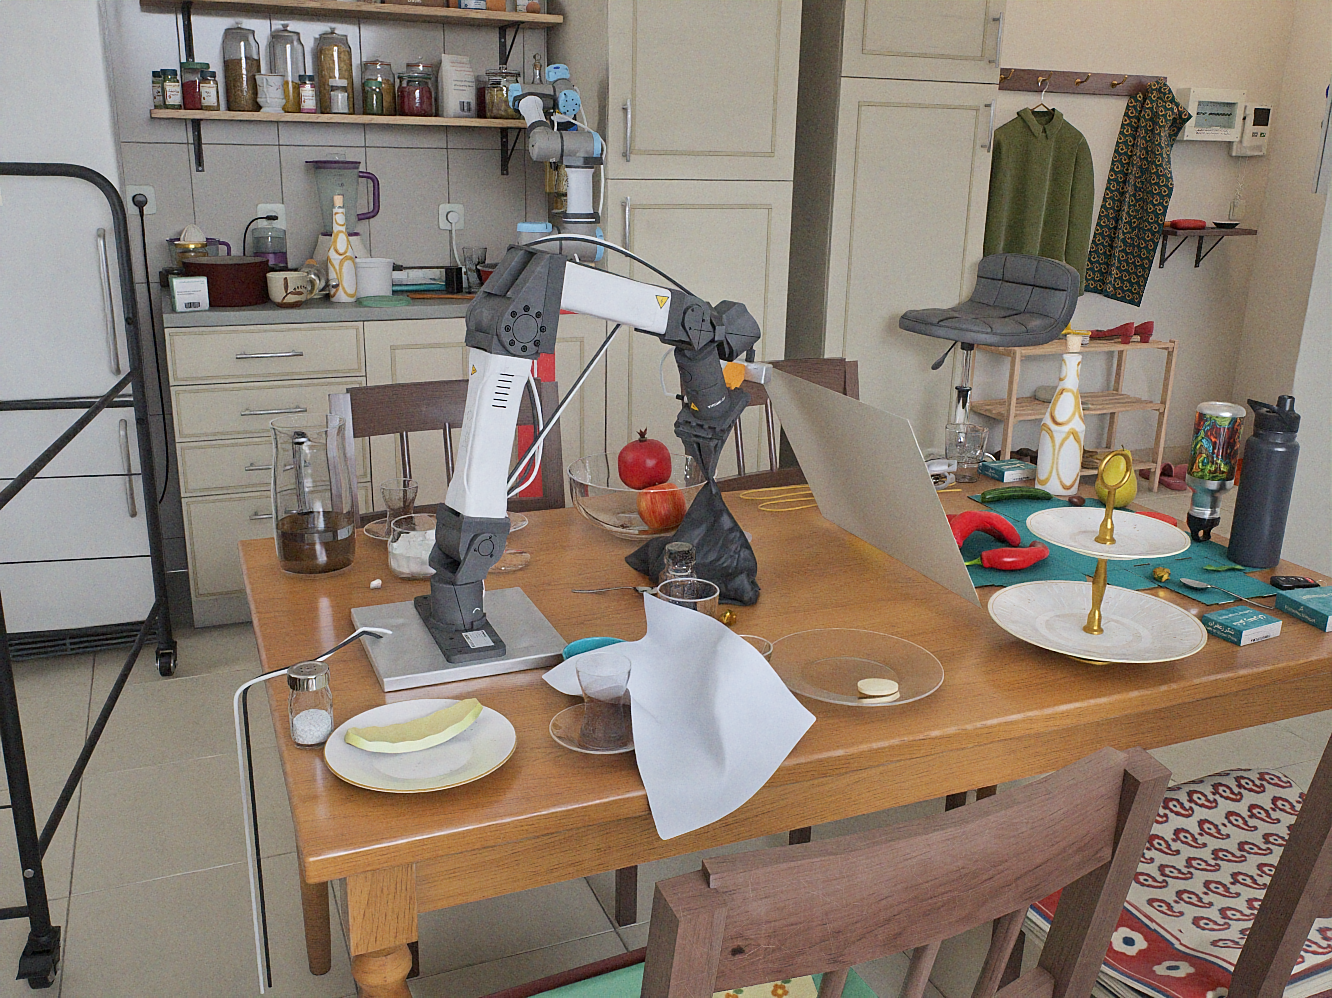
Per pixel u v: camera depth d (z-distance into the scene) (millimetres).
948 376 4133
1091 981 1000
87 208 2807
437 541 1449
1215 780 1680
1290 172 4993
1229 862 1533
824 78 3753
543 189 3897
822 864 766
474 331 1393
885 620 1564
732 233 3562
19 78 2683
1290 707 1585
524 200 3883
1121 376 5021
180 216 3500
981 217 4005
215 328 3071
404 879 1109
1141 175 4741
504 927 2112
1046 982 993
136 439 2990
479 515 1405
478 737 1215
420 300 3358
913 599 1638
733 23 3384
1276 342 5133
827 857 766
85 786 2531
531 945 2067
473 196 3815
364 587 1635
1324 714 2991
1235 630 1509
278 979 1969
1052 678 1404
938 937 826
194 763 2634
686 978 748
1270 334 5157
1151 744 1497
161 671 3017
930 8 3718
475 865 1160
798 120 3928
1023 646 1492
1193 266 5076
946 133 3864
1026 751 1413
